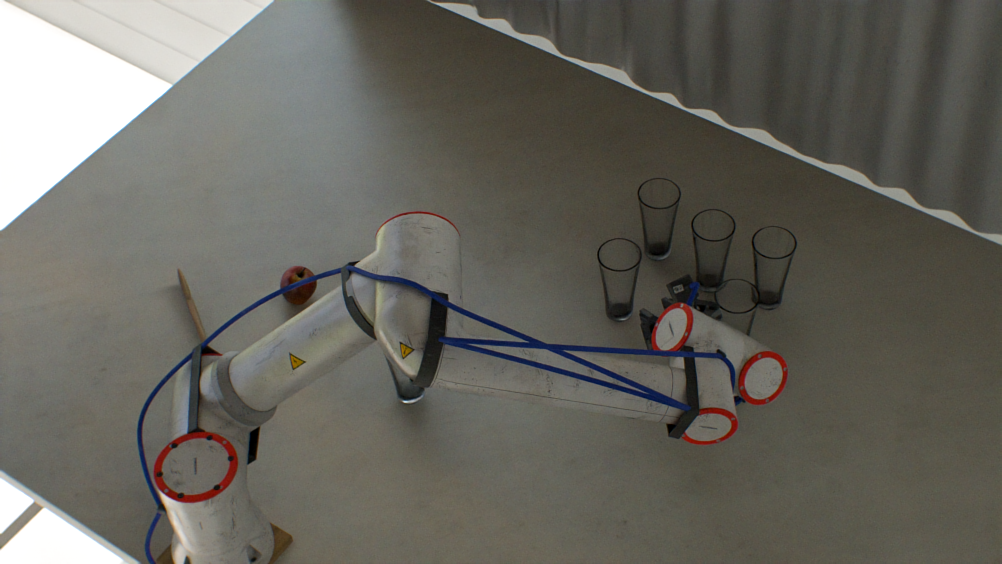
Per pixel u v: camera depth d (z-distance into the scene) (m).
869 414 2.492
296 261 2.757
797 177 2.832
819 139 2.823
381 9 3.187
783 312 2.633
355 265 2.158
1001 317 2.605
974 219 2.715
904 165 2.761
